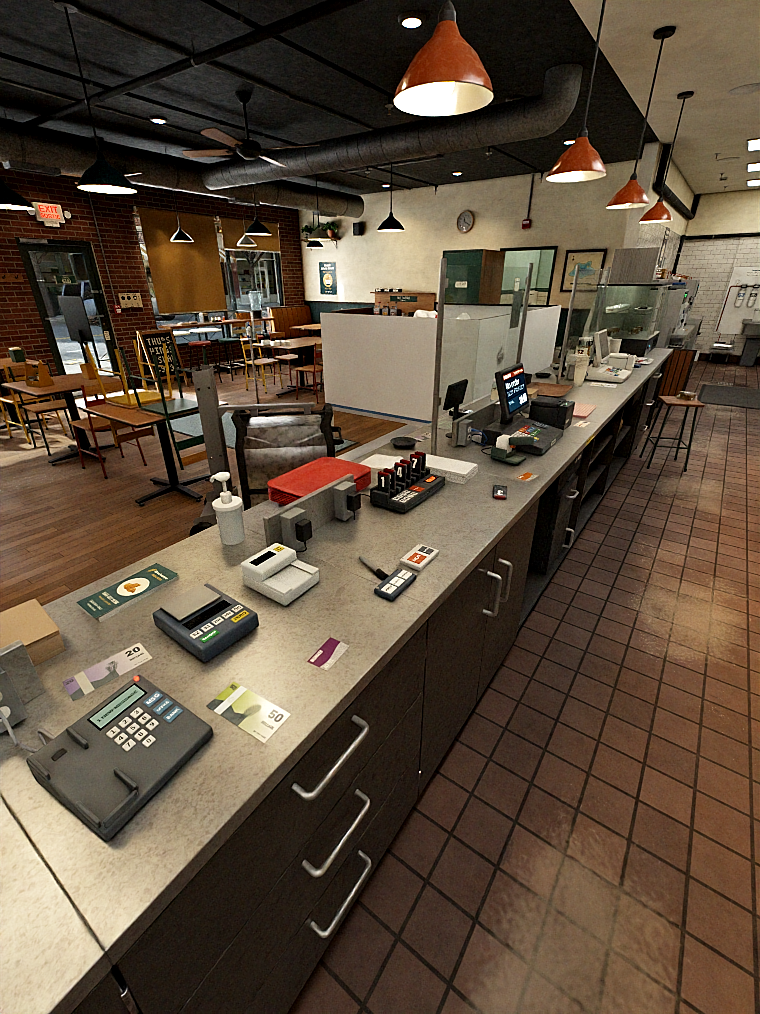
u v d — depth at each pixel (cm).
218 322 824.1
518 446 215.5
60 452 485.6
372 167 613.2
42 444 508.9
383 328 325.1
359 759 104.8
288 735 83.1
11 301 611.7
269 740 82.2
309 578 119.9
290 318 978.4
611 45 311.2
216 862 71.0
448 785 166.8
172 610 106.1
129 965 61.4
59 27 288.1
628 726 188.6
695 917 133.5
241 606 108.3
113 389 407.7
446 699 148.7
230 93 386.4
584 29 290.6
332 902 113.2
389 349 328.6
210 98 397.3
